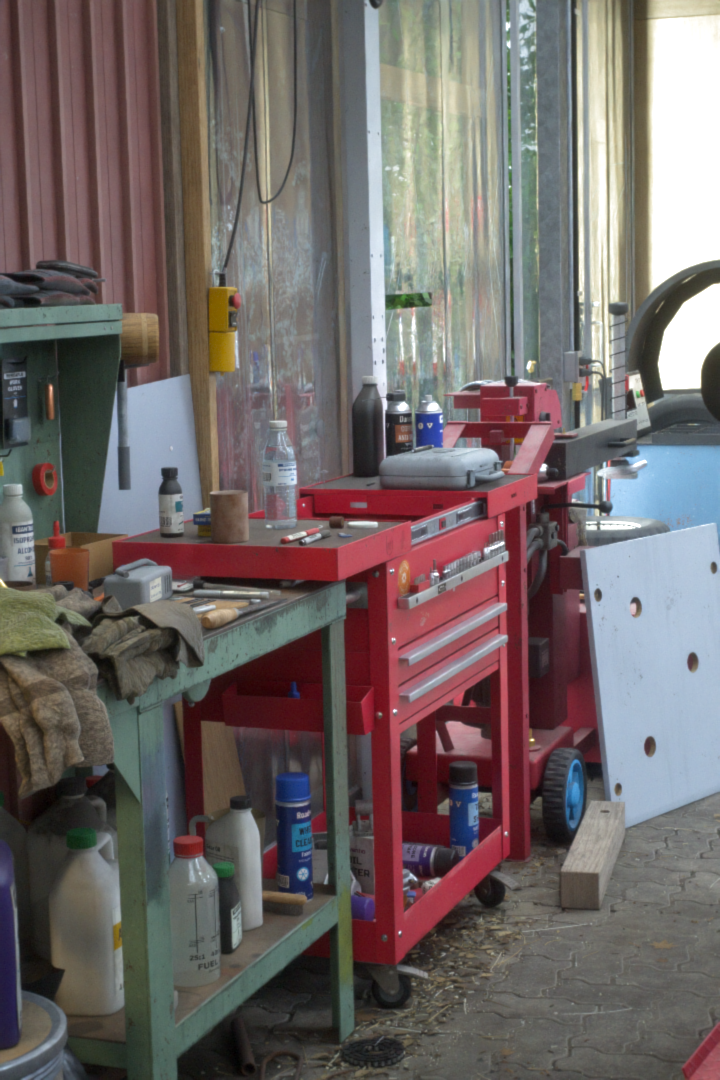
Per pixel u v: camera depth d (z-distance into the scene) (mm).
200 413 4349
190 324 4328
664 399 7833
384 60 9171
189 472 4324
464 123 6439
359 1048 3633
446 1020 3797
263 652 3290
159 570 3397
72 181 3918
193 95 4251
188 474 4319
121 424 3828
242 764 4710
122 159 4104
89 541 3787
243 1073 3552
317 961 4141
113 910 3071
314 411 5072
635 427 5670
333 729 3609
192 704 3873
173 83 4240
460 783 4354
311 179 5013
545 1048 3650
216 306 4298
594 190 8200
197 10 4227
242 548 3510
